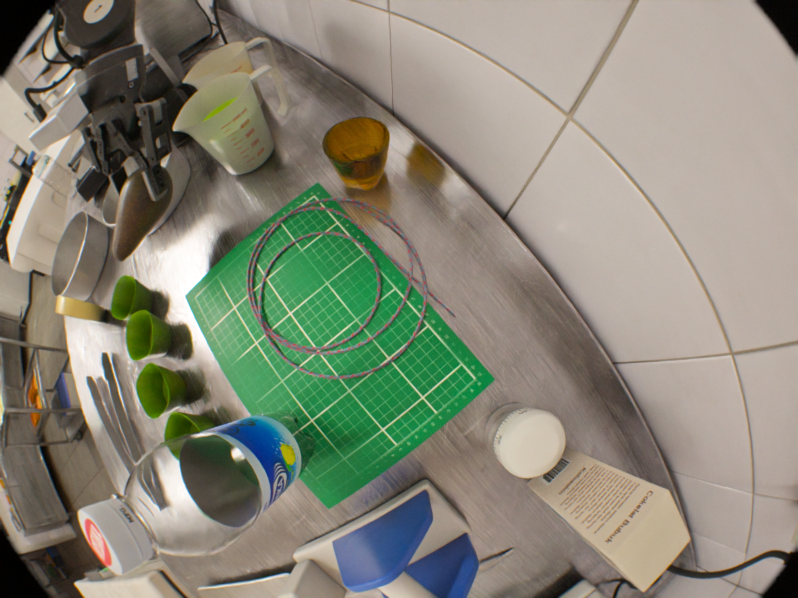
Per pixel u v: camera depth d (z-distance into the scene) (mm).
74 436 833
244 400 253
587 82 104
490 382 260
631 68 75
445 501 222
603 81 95
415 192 306
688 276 119
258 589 183
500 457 200
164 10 250
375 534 181
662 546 87
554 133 152
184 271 285
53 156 378
